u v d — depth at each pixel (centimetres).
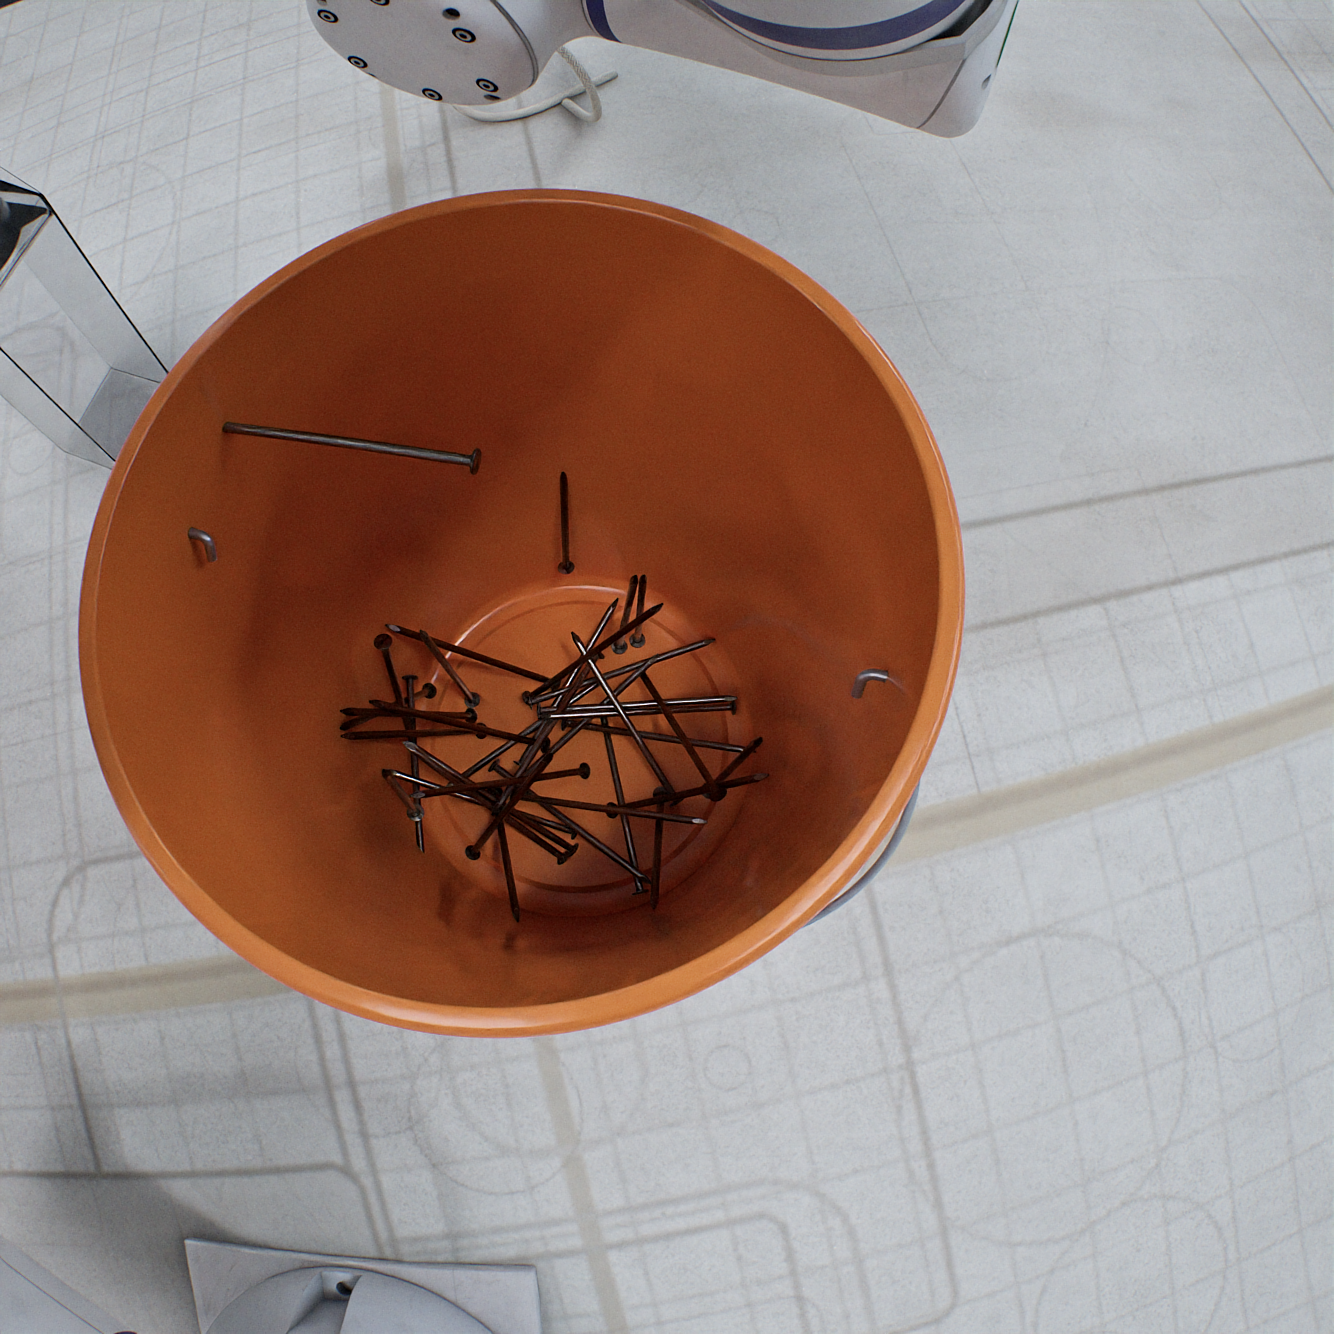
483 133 65.8
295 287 30.6
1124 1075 48.2
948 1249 46.1
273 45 70.4
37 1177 47.4
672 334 35.3
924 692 26.0
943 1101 48.4
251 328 30.5
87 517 58.6
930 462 27.7
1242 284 61.6
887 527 31.0
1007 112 65.9
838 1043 49.5
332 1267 45.3
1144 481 57.3
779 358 32.7
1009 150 64.7
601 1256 46.7
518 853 52.0
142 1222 46.9
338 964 25.9
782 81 31.2
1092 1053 48.7
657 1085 49.2
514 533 50.4
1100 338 60.1
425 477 43.3
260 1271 45.5
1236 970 49.4
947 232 62.5
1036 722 53.6
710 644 54.9
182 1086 49.3
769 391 34.5
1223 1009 48.8
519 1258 46.7
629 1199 47.6
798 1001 50.2
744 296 31.4
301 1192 47.7
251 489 35.1
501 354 37.9
